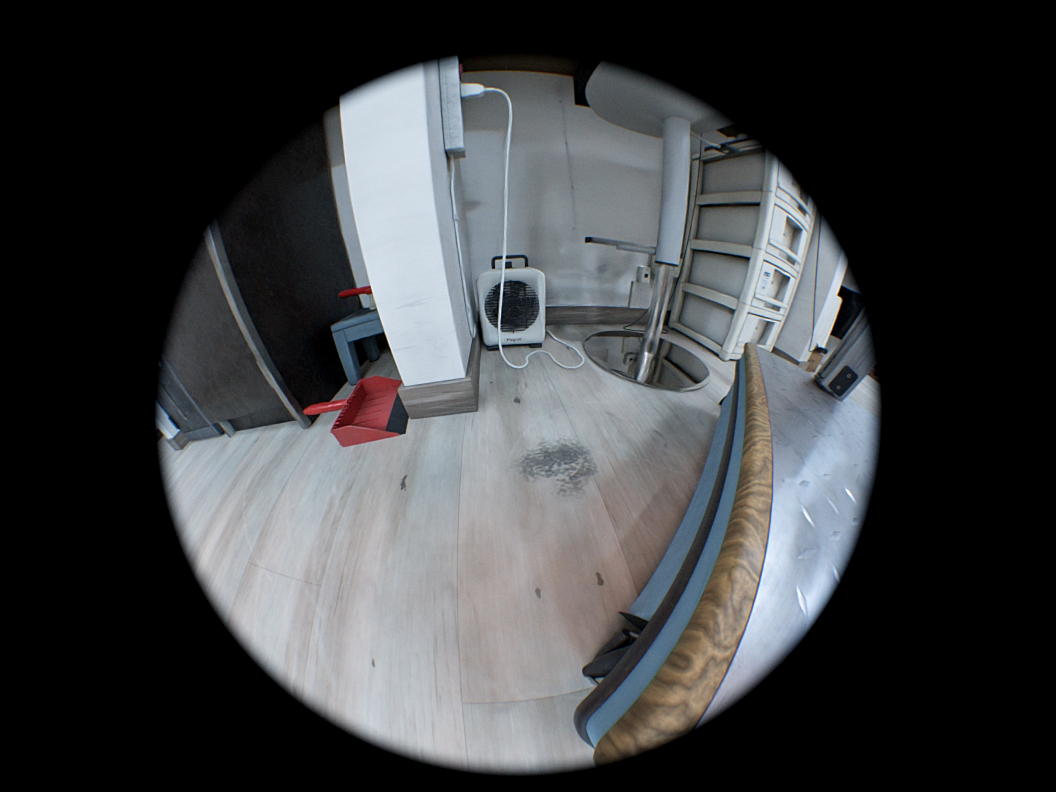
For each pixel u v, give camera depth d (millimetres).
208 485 233
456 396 386
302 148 181
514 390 467
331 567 184
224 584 107
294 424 417
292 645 95
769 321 482
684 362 528
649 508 242
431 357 343
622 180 470
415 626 149
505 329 633
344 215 436
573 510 253
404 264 243
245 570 139
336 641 117
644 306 799
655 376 470
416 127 123
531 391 461
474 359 445
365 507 258
